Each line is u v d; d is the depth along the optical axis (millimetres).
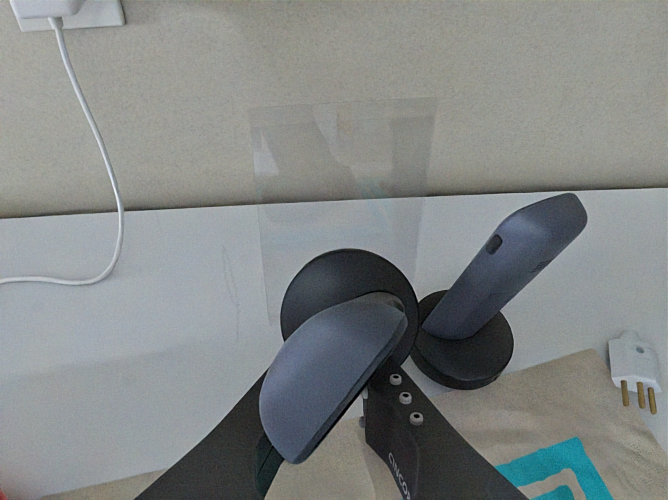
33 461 256
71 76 286
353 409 290
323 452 271
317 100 358
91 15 282
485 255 224
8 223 376
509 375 309
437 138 401
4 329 311
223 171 400
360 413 289
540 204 204
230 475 118
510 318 341
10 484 246
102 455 262
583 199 433
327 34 319
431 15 316
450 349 295
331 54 330
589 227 409
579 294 358
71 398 283
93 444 266
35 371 293
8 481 247
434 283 359
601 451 277
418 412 143
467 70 353
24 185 382
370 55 335
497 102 379
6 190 384
